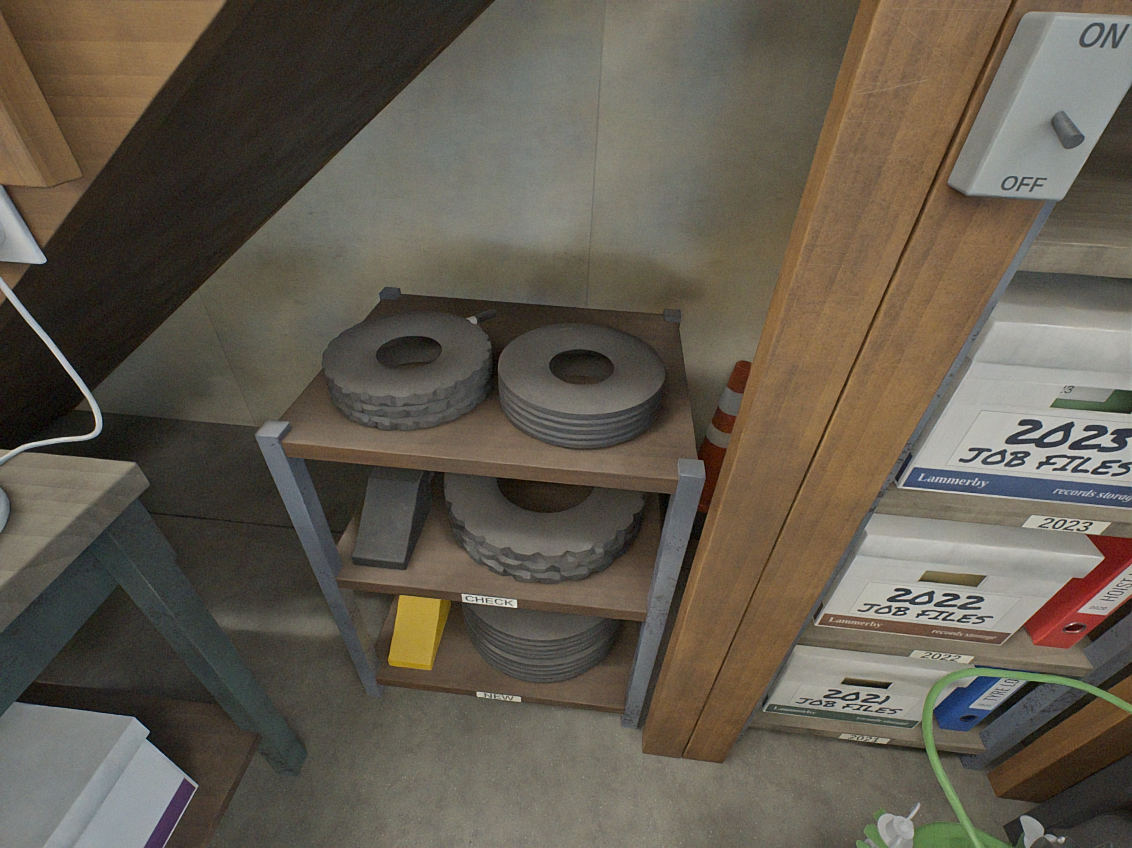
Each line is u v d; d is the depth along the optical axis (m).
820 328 0.508
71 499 0.579
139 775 0.779
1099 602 0.839
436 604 1.233
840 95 0.411
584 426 0.733
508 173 1.351
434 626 1.221
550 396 0.737
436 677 1.199
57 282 0.675
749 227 1.374
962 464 0.687
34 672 0.595
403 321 0.891
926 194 0.427
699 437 1.818
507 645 1.112
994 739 1.092
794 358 0.531
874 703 1.086
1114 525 0.695
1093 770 1.007
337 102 0.925
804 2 1.089
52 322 0.814
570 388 0.756
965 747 1.115
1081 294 0.624
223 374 1.856
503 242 1.463
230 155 0.743
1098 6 0.349
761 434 0.594
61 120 0.459
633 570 0.994
